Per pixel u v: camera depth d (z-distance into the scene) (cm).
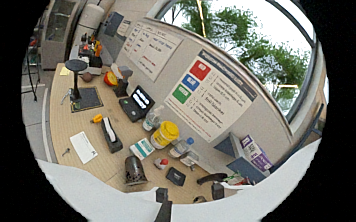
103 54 83.0
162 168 28.5
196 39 39.8
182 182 26.4
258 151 17.7
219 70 37.2
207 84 40.4
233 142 28.2
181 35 43.4
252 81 33.2
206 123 42.2
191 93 44.3
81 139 17.3
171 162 36.4
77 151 12.8
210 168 38.8
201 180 28.4
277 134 22.5
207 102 41.2
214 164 41.4
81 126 20.9
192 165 39.8
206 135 42.6
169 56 46.8
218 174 26.0
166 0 55.4
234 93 35.1
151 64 52.9
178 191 22.2
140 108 52.1
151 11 57.6
